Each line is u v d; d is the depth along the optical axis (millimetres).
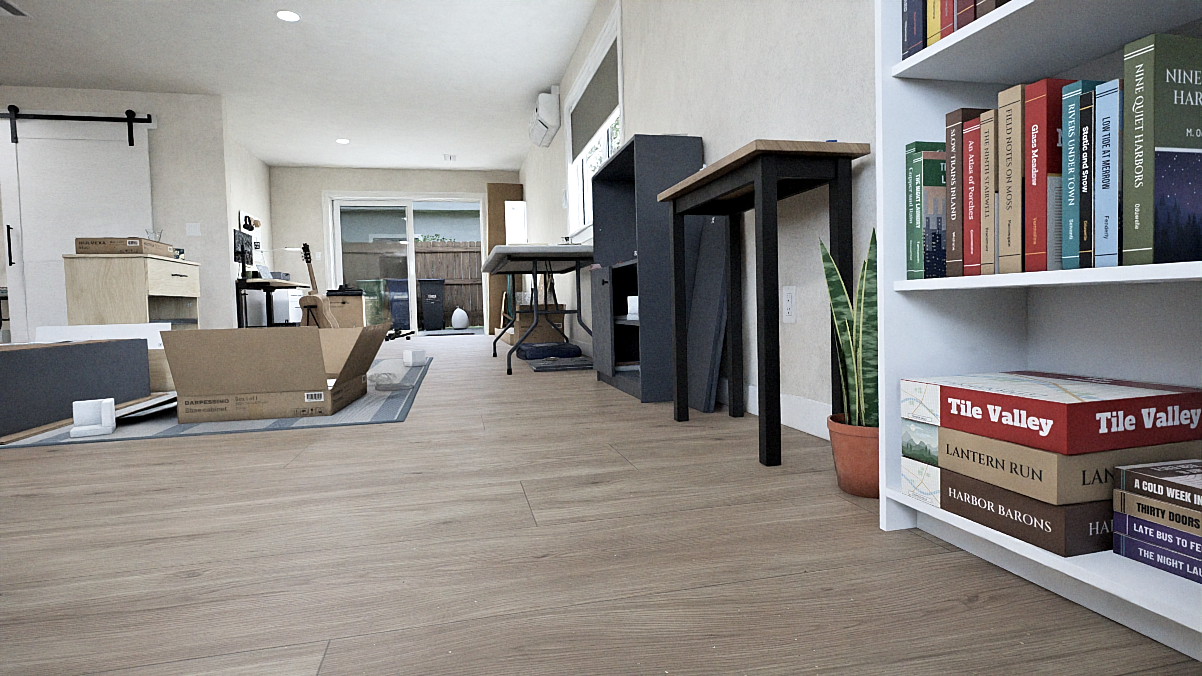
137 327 3765
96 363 2581
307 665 689
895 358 1030
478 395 2799
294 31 4468
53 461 1723
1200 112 660
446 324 12674
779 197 1762
